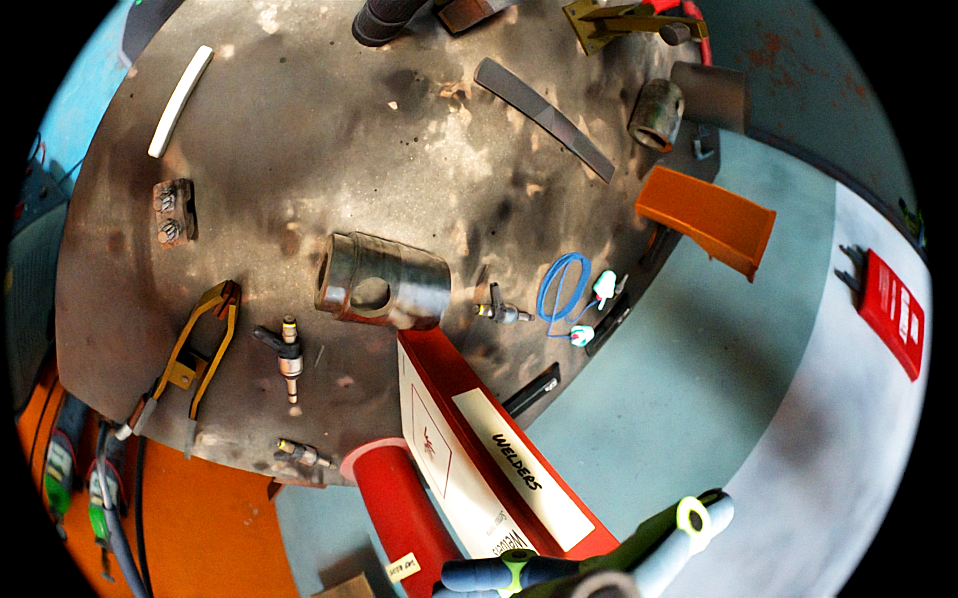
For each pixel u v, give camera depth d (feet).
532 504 0.401
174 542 1.267
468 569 0.241
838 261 0.722
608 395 1.587
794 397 0.811
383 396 0.920
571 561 0.223
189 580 1.016
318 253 0.584
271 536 2.607
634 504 1.183
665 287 1.634
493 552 0.519
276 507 3.091
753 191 1.358
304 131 0.432
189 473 2.264
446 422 0.588
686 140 1.094
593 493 1.354
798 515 0.462
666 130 0.706
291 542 2.571
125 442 1.384
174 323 0.439
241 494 2.791
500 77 0.534
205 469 2.565
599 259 1.159
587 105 0.712
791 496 0.567
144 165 0.252
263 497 3.079
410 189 0.619
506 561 0.249
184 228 0.328
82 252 0.193
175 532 1.393
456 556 0.737
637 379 1.519
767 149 1.301
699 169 1.329
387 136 0.525
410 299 0.556
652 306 1.645
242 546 2.096
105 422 0.374
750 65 0.848
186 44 0.167
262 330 0.570
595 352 1.658
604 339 1.567
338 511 2.381
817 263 0.874
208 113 0.296
